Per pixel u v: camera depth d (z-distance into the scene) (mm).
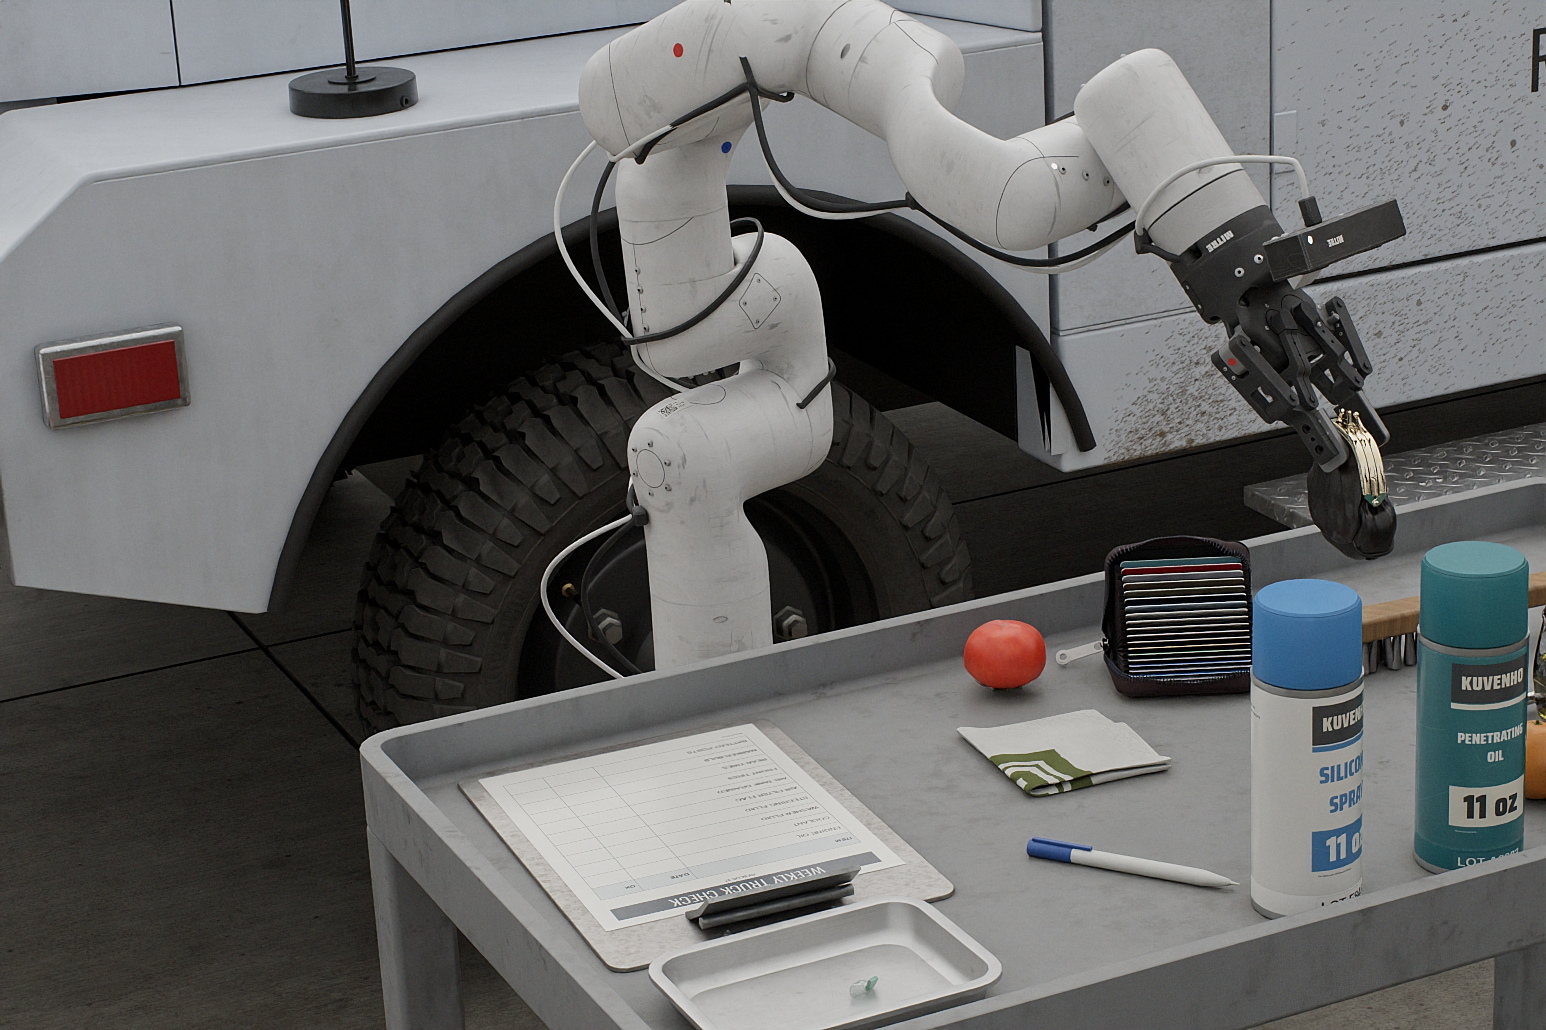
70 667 4678
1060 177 2163
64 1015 3664
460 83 3459
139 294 3203
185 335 3235
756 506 3678
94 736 4430
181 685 4590
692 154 2473
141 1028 3625
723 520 2533
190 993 3699
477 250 3343
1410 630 2316
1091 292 3678
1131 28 3603
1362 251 2094
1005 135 3573
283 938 3819
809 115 3463
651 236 2479
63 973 3763
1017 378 3788
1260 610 1912
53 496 3223
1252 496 3865
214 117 3358
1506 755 1979
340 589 4927
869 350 4136
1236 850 2060
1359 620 1911
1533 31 3839
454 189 3314
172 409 3251
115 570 3273
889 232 3536
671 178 2469
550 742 2255
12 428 3186
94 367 3173
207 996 3690
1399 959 1911
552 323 4049
